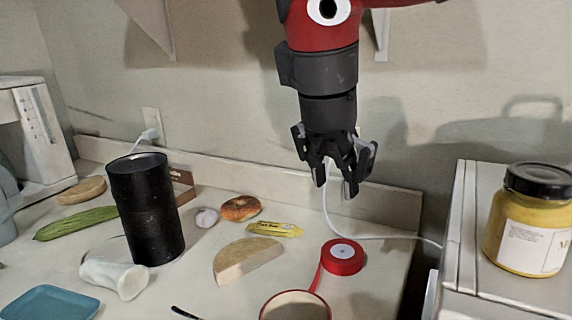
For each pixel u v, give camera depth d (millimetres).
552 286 265
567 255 299
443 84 584
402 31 583
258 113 793
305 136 487
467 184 438
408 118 634
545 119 534
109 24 916
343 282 554
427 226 698
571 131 524
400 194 661
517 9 499
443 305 255
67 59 1064
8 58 1008
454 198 405
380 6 308
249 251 597
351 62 367
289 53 380
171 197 594
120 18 889
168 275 589
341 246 606
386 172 696
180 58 843
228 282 563
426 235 707
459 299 260
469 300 258
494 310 248
